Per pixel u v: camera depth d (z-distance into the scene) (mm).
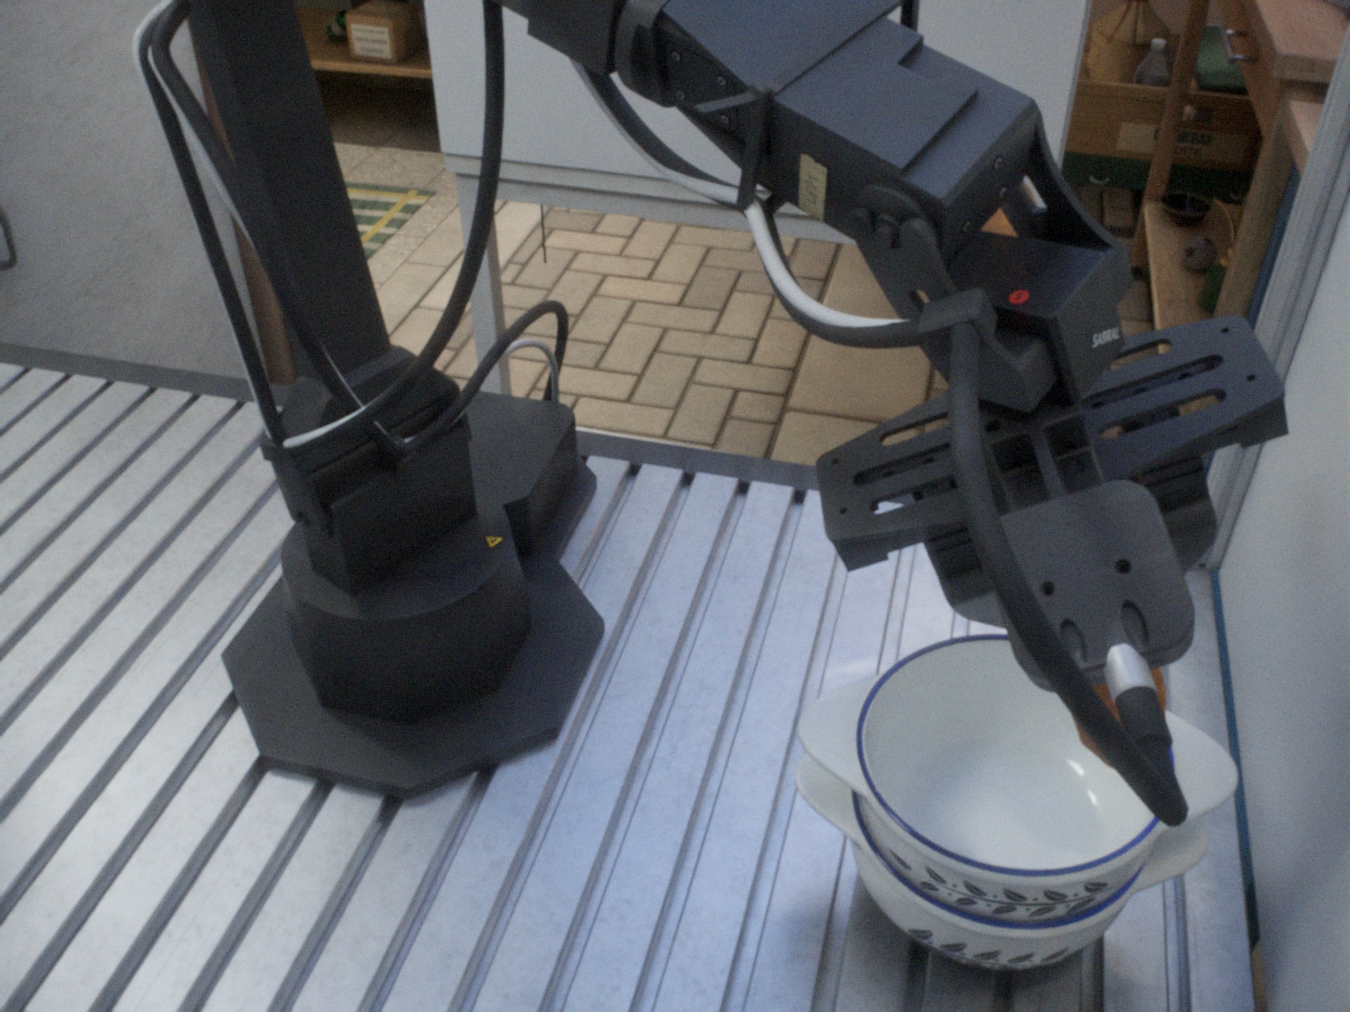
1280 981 525
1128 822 538
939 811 567
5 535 795
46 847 607
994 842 552
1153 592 312
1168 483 400
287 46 529
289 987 552
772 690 690
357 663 635
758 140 342
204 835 610
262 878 593
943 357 359
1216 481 730
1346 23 1709
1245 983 546
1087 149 3019
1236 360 385
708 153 1670
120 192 1853
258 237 480
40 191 1688
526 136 1731
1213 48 3042
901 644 719
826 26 343
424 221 3228
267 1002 539
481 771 650
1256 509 700
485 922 573
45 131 1677
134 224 1897
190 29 1970
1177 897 593
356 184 3406
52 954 562
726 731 682
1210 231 2749
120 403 919
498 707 667
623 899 583
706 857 602
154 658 708
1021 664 319
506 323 2807
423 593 631
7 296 1660
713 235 3165
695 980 550
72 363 970
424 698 651
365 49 3442
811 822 619
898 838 502
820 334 347
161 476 847
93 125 1770
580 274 2993
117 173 1839
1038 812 563
